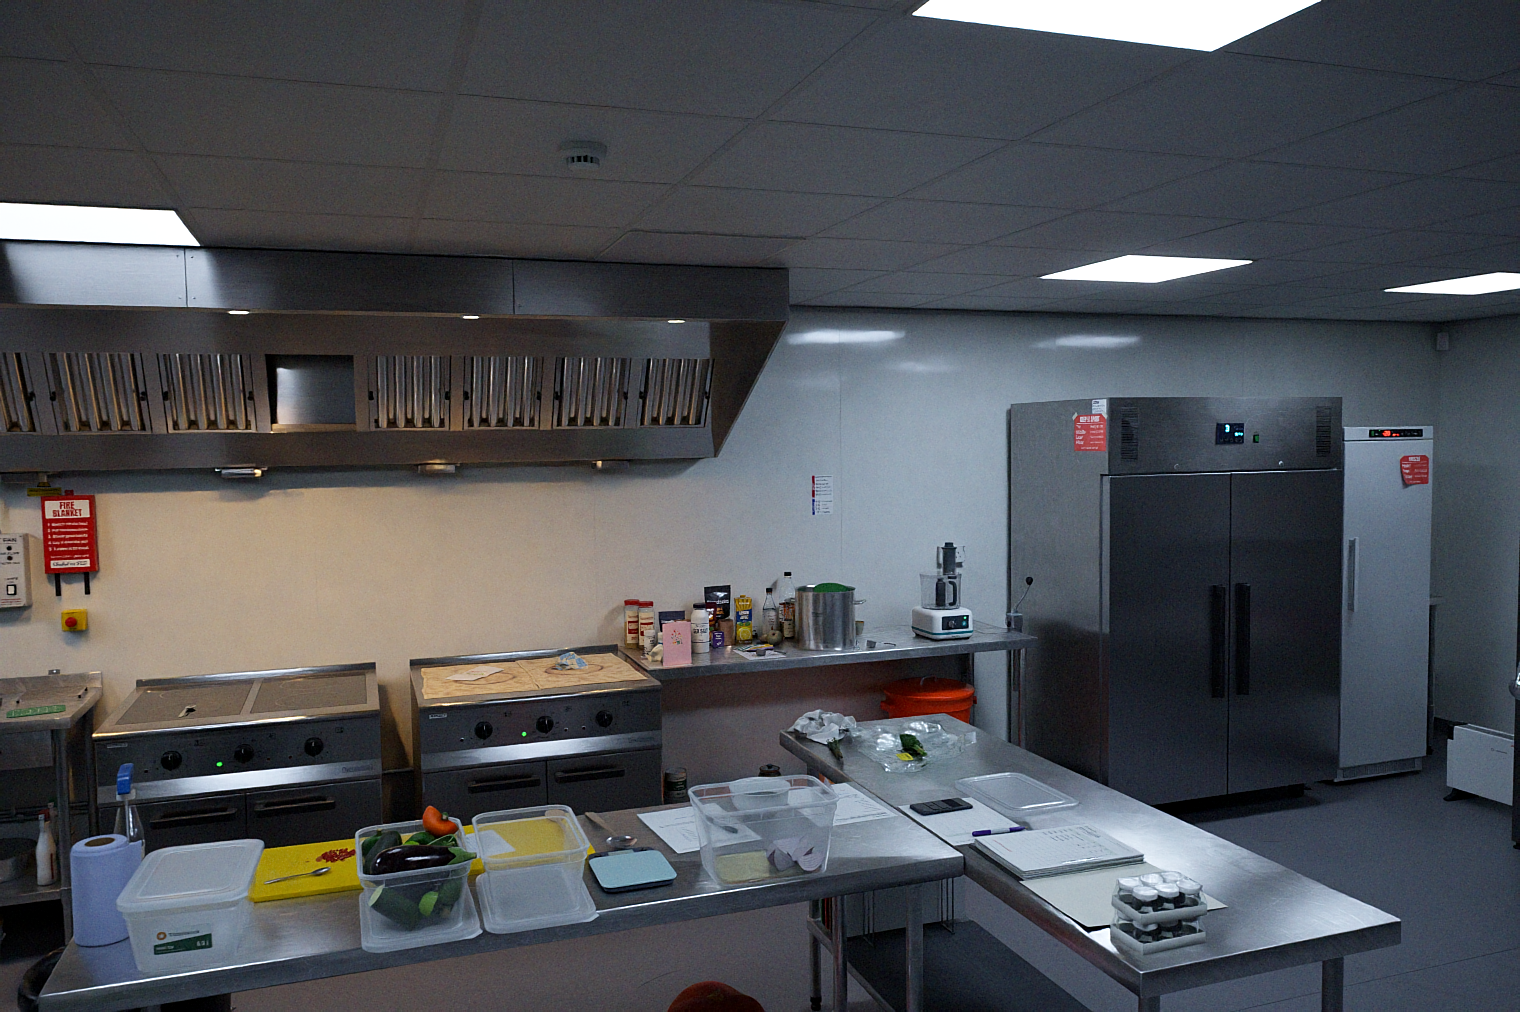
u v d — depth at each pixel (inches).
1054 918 87.71
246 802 155.26
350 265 147.73
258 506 185.50
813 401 216.69
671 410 198.98
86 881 84.22
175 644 182.56
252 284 144.02
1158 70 79.25
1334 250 159.10
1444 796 225.12
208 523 183.18
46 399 164.71
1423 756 252.97
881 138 96.09
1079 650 209.29
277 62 74.81
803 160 103.23
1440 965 154.05
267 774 156.21
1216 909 88.17
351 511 190.28
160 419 171.26
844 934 118.92
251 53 73.03
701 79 79.69
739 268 165.20
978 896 179.60
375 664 188.98
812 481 217.45
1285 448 212.17
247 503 184.93
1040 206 125.48
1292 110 89.61
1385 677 232.96
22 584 172.13
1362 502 228.35
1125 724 203.13
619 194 116.15
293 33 69.63
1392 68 79.61
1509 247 158.83
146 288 140.11
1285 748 215.62
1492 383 256.93
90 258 137.94
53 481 175.55
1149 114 90.10
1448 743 223.39
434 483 194.46
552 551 201.79
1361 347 260.65
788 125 91.52
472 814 165.37
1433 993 146.42
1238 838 203.54
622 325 185.31
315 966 82.87
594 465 198.50
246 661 186.18
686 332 189.47
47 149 95.49
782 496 215.67
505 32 70.03
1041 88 82.95
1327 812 216.72
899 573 224.75
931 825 107.92
